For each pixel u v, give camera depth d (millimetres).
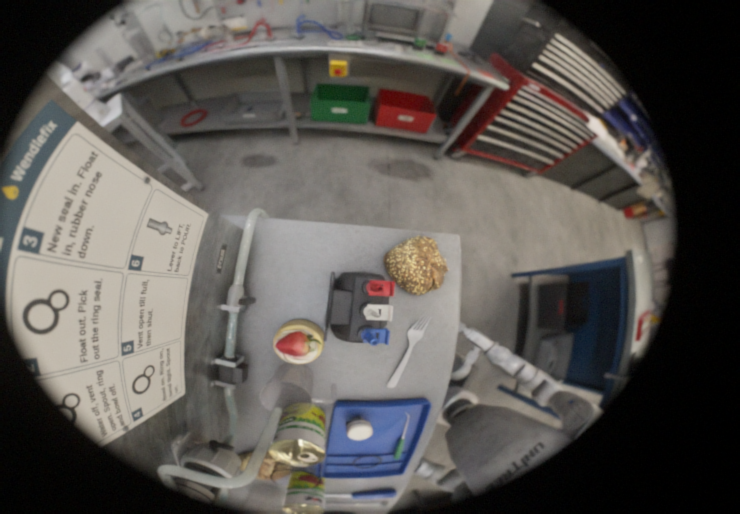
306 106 1425
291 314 309
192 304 195
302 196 1370
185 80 1268
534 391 235
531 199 1438
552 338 805
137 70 722
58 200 53
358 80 1380
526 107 782
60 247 56
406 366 281
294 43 643
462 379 416
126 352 93
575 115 630
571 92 552
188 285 188
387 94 1279
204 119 1392
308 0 575
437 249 330
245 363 253
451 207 1372
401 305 316
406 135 1340
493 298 1157
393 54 642
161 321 142
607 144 688
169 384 128
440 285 314
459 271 336
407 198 1384
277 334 264
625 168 738
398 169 1464
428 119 1199
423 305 316
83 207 71
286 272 331
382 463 192
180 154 1503
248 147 1514
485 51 814
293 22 755
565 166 1252
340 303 248
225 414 221
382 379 273
